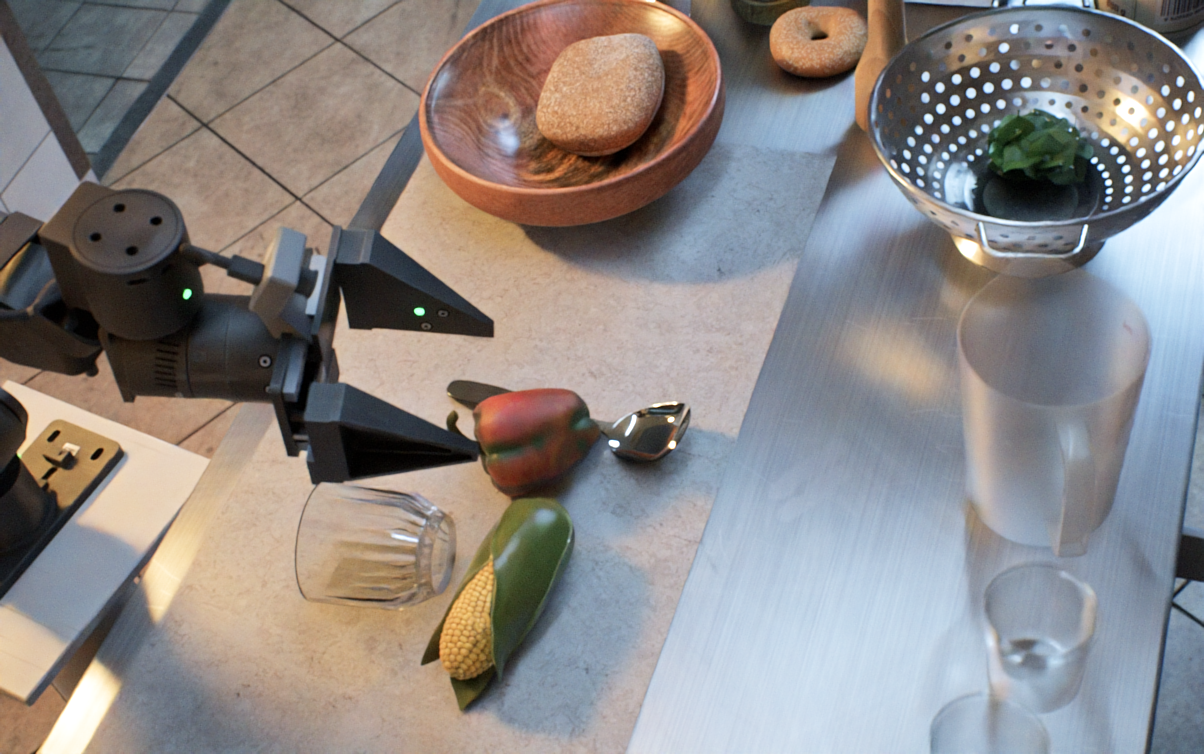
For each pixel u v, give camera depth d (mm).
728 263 1307
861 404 1197
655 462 1189
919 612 1078
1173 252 1248
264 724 1095
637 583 1124
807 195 1344
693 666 1077
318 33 3105
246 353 913
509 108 1418
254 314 920
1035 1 1463
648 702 1065
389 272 944
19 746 2174
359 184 2806
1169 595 1060
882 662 1058
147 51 3148
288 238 872
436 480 1208
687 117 1335
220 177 2873
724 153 1392
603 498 1175
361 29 3093
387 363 1291
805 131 1397
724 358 1244
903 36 1314
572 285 1317
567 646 1099
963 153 1297
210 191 2852
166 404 2538
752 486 1164
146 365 917
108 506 1274
